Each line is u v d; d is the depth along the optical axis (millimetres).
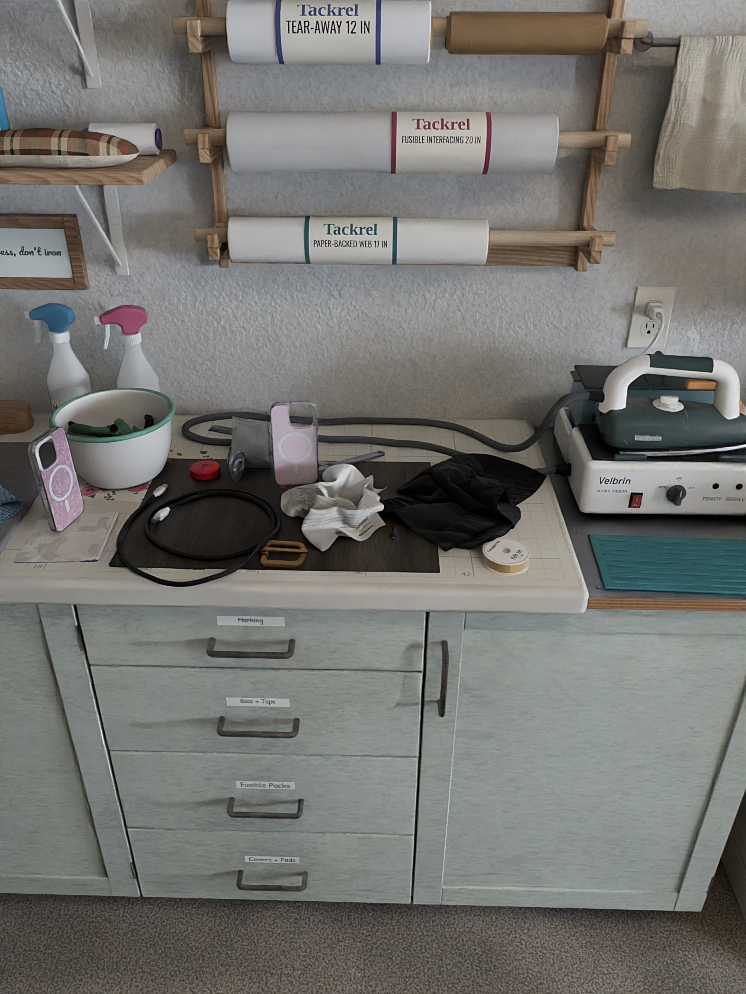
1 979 1534
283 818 1385
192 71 1302
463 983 1530
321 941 1598
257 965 1558
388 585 1133
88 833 1487
